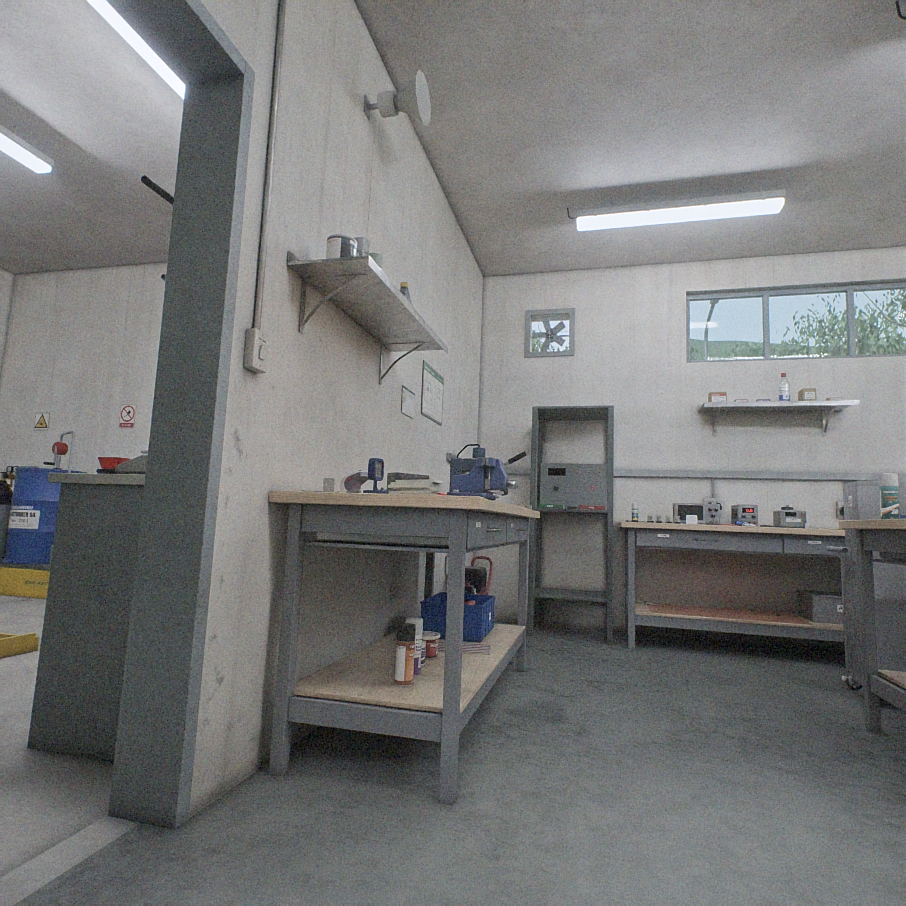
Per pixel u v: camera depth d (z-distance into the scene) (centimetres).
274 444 188.8
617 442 466.7
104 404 599.9
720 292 468.0
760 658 373.4
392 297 219.3
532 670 317.8
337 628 235.2
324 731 215.7
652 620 384.7
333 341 229.4
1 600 483.4
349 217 243.0
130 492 194.8
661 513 451.5
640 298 476.9
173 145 411.2
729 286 460.7
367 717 173.9
